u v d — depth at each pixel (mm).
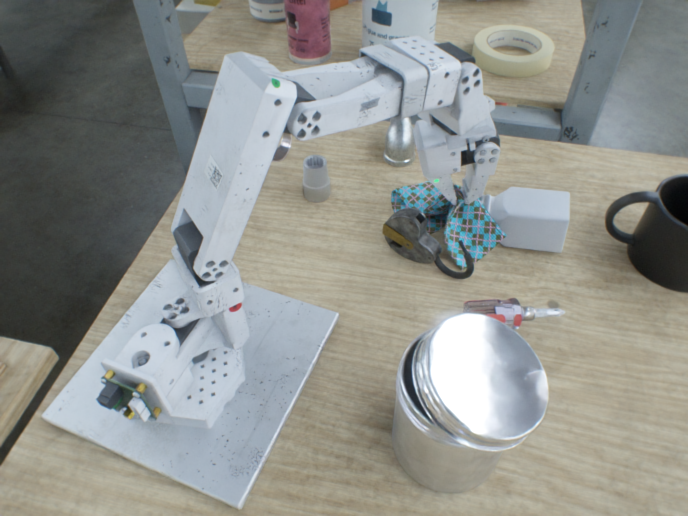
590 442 421
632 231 571
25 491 403
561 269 538
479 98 407
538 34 813
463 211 549
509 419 322
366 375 463
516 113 740
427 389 326
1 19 2770
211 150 344
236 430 424
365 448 421
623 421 431
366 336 490
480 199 549
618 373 460
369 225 584
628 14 597
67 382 464
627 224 578
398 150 632
